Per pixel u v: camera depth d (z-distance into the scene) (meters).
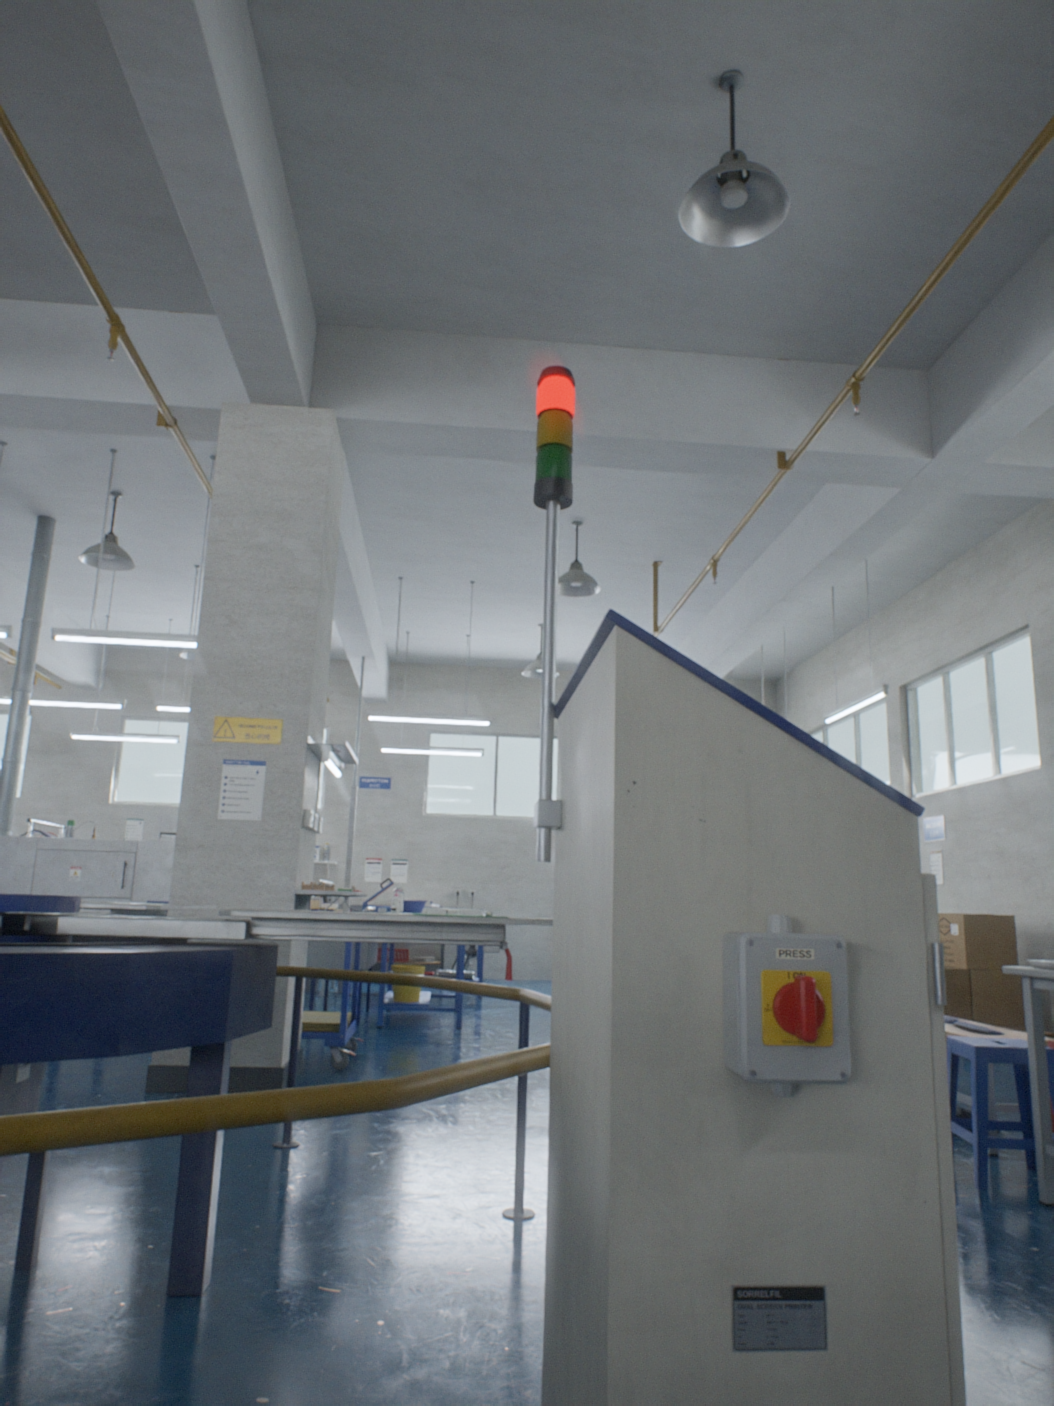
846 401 5.617
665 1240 0.886
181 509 8.085
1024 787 7.468
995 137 4.003
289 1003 4.651
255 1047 4.514
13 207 4.588
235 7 3.343
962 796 8.363
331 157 4.220
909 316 4.118
